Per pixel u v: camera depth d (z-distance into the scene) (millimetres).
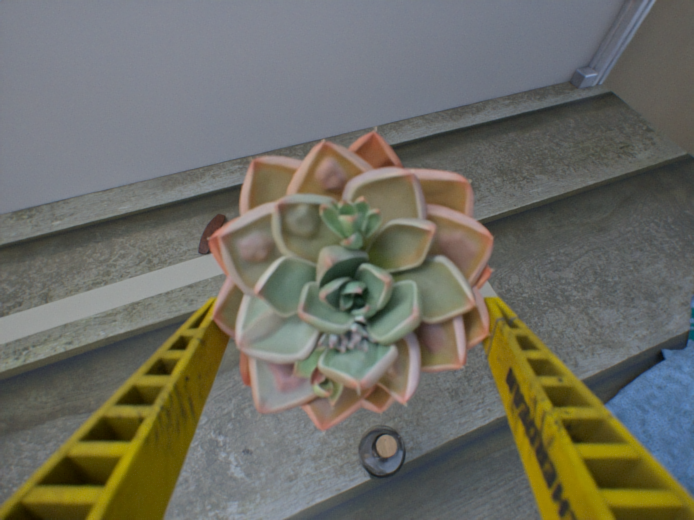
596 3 594
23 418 368
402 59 543
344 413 114
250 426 371
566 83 718
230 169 562
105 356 404
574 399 83
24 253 470
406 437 371
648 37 782
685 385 377
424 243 98
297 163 102
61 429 364
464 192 103
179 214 513
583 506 63
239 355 410
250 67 470
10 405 374
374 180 98
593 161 600
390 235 103
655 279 482
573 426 77
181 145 521
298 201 94
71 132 451
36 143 446
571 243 509
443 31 532
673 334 441
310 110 555
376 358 100
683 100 1048
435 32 528
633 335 438
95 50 393
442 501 343
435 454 363
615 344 432
